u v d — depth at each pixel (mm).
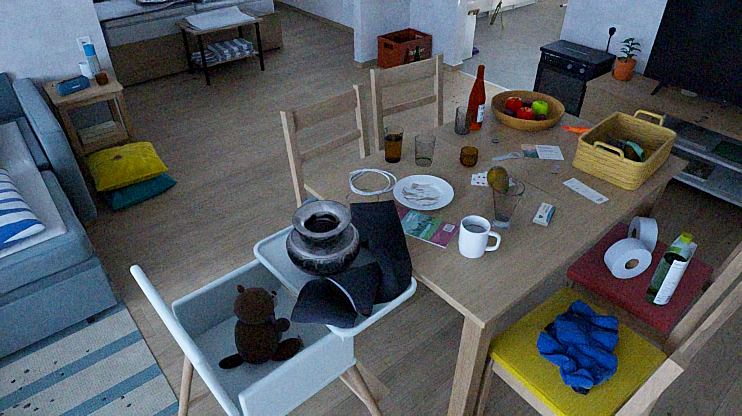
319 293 1262
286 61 4729
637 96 2889
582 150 1715
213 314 1361
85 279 2002
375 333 2092
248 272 1380
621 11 3151
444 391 1868
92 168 2789
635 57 3196
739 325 2117
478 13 5864
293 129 1929
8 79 2795
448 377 1918
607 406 1310
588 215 1537
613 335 1409
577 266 1754
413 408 1810
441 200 1576
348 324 1152
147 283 1077
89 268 1998
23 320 1905
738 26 2515
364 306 1180
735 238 2600
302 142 3434
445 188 1627
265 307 1189
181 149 3355
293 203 2850
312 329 1382
